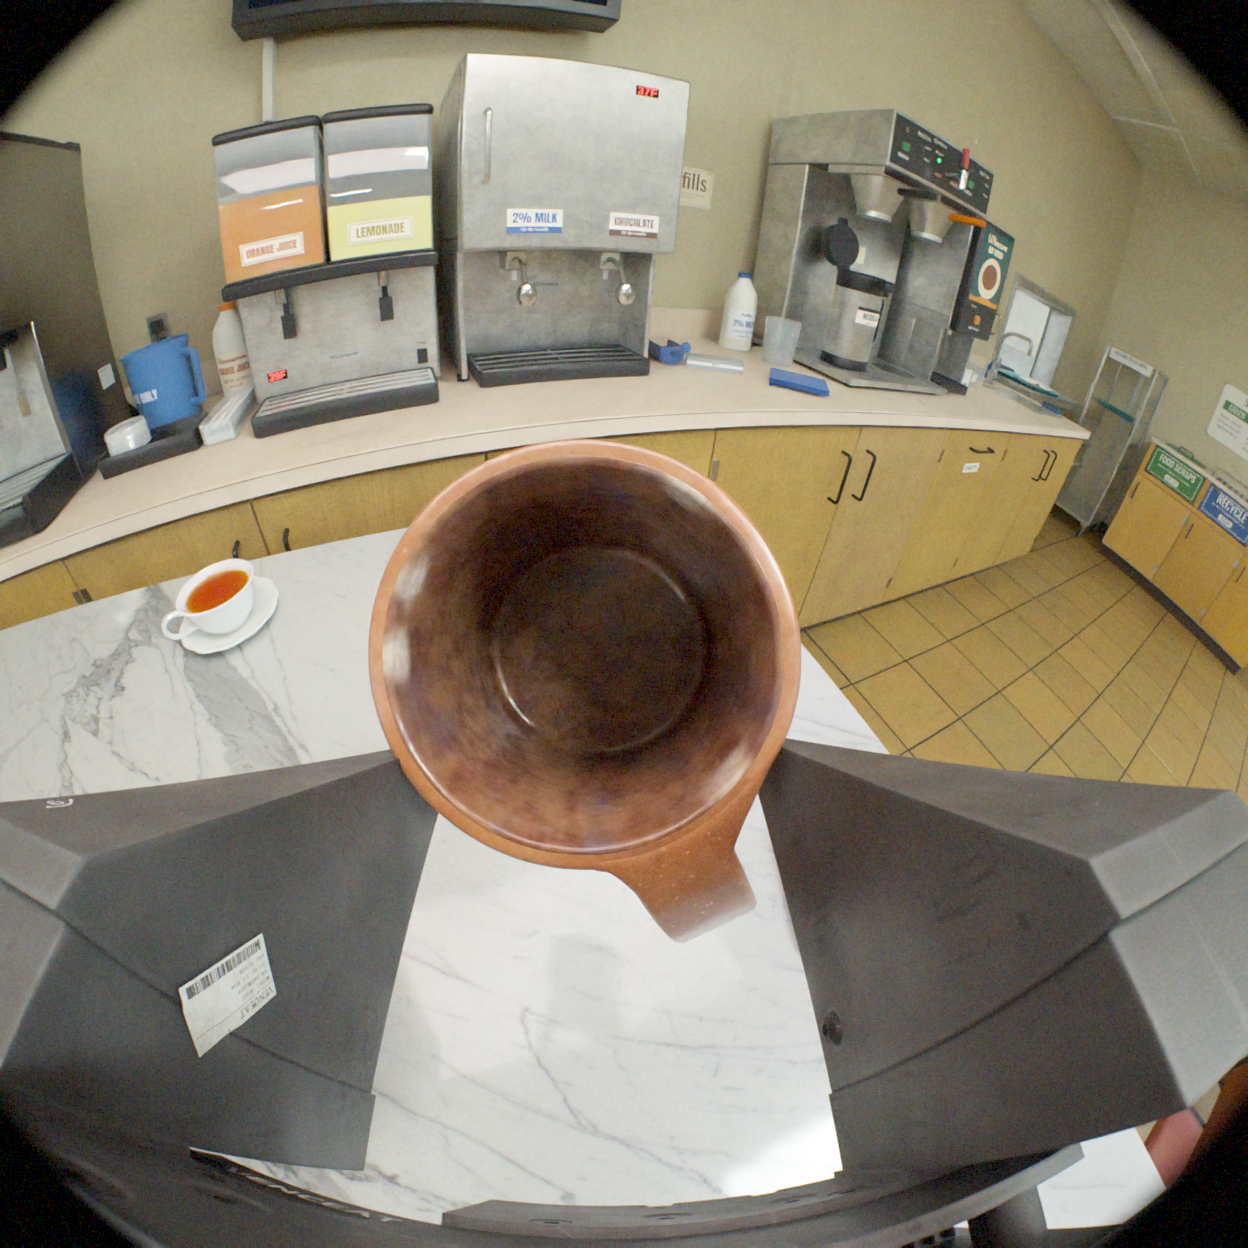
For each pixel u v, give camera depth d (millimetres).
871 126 829
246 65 547
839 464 1229
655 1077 242
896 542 1583
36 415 563
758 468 1132
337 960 55
